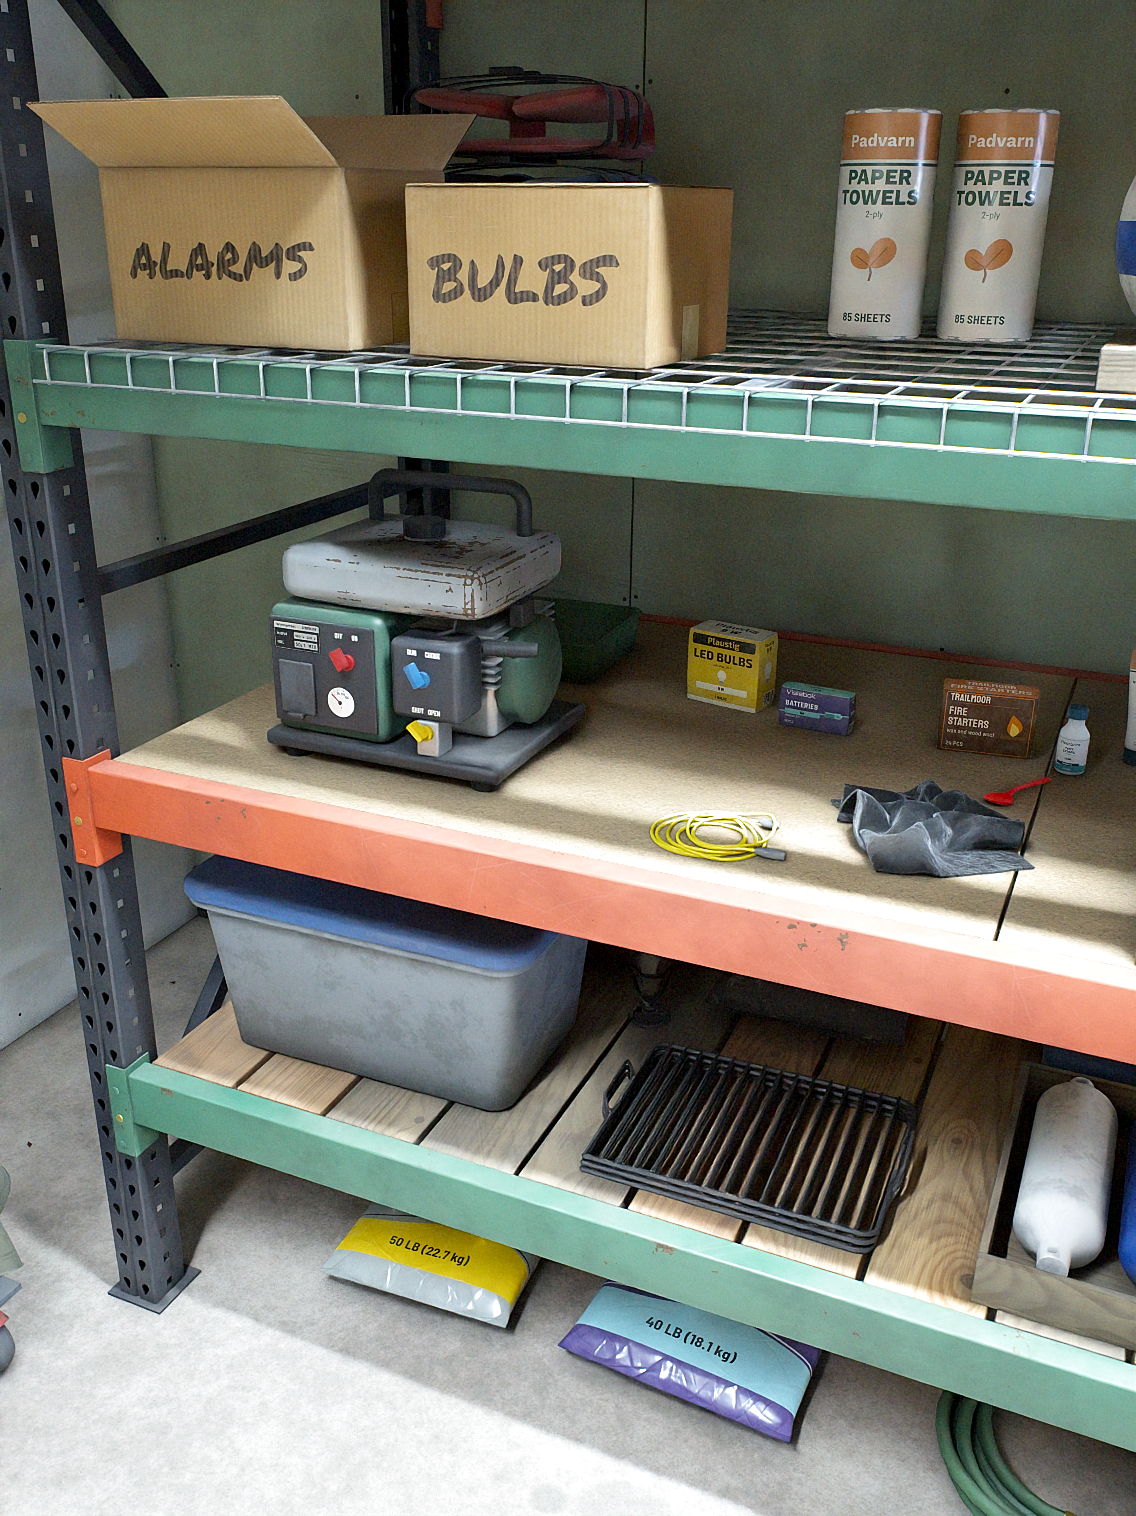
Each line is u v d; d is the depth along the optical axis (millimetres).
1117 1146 1938
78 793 1907
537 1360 2157
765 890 1576
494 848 1668
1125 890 1583
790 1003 2154
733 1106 2008
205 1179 2550
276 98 1417
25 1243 2389
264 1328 2214
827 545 2499
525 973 1915
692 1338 2104
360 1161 1936
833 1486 1949
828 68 2228
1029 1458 1995
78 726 1871
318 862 1775
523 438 1451
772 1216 1778
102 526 2953
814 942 1514
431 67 2414
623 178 1934
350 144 1840
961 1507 1919
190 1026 2291
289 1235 2413
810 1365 2080
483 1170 1885
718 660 2131
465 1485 1945
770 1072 2108
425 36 2380
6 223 1630
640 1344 2104
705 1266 1740
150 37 2710
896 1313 1647
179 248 1647
